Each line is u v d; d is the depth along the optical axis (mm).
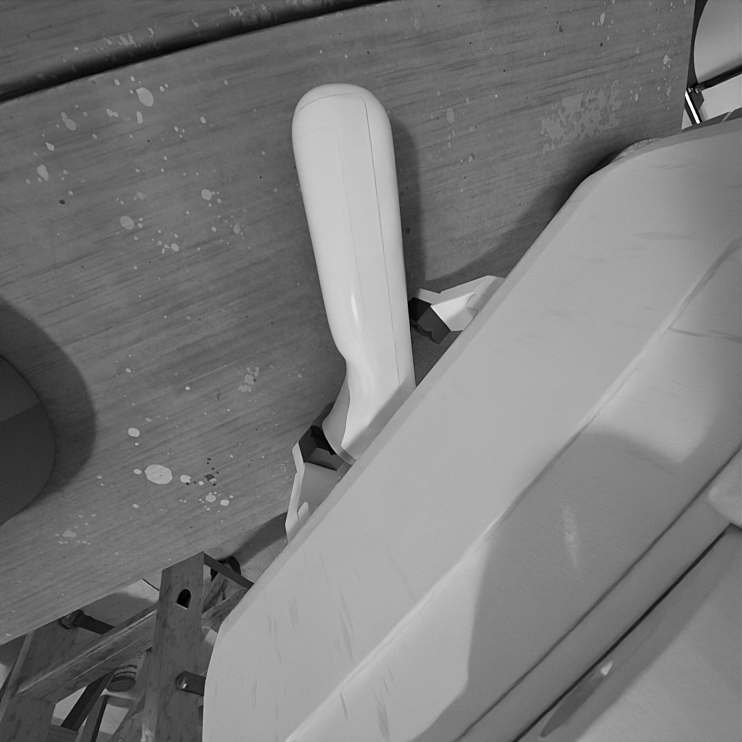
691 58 610
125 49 73
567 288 56
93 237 86
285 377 122
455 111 102
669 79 122
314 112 65
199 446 122
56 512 114
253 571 1242
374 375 94
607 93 116
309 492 101
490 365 60
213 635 1322
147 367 104
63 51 69
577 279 56
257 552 1205
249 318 109
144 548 133
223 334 108
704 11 574
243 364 115
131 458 115
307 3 80
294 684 54
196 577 586
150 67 75
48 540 117
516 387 54
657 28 112
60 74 72
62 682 506
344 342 91
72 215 82
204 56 78
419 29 90
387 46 89
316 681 51
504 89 104
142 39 73
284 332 115
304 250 106
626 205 56
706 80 619
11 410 86
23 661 518
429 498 55
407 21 88
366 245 77
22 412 90
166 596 513
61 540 119
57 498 112
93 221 84
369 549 58
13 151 73
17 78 69
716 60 589
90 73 75
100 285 91
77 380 99
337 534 66
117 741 567
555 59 105
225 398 118
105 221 85
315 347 121
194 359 108
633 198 55
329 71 87
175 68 77
